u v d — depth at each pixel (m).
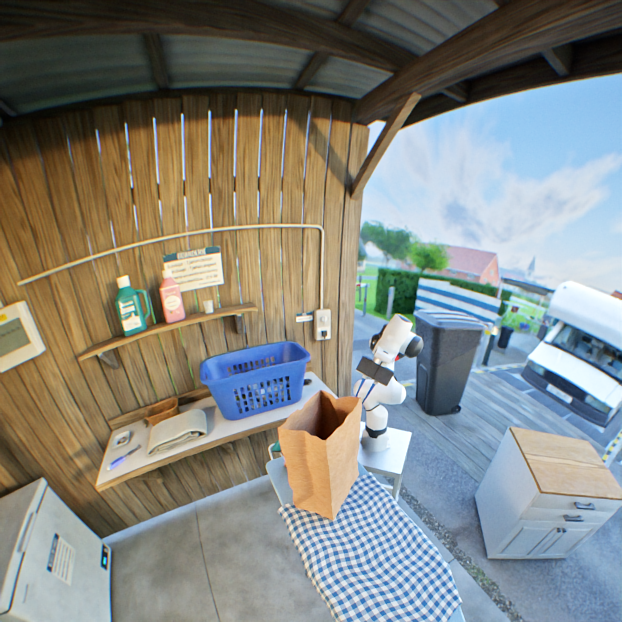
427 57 0.297
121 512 1.361
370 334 5.501
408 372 4.050
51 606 0.568
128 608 1.105
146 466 0.922
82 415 0.889
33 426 0.676
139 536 1.493
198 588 1.351
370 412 1.260
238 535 1.690
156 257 0.739
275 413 1.300
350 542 0.834
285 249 1.100
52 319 0.537
